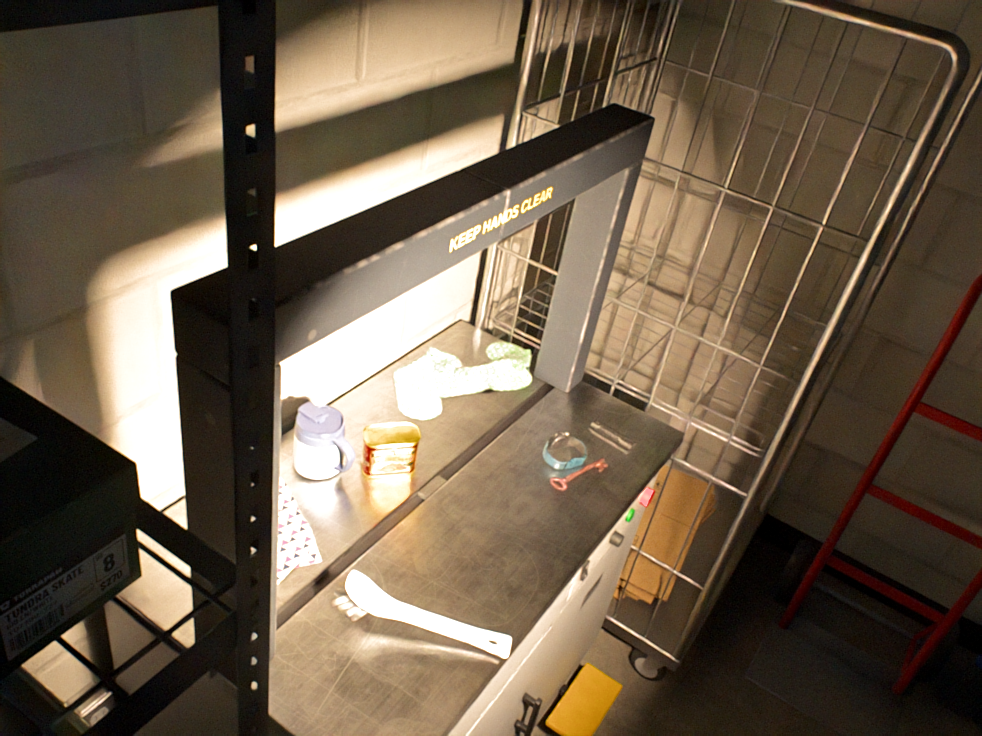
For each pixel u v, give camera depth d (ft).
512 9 5.351
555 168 4.166
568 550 4.816
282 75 3.966
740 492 5.885
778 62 6.917
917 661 7.319
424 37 4.730
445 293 6.284
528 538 4.840
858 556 8.467
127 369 3.975
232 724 4.198
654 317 5.659
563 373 5.960
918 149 4.359
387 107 4.726
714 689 7.389
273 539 3.473
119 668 2.166
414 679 4.007
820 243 7.069
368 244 3.232
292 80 4.033
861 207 7.042
